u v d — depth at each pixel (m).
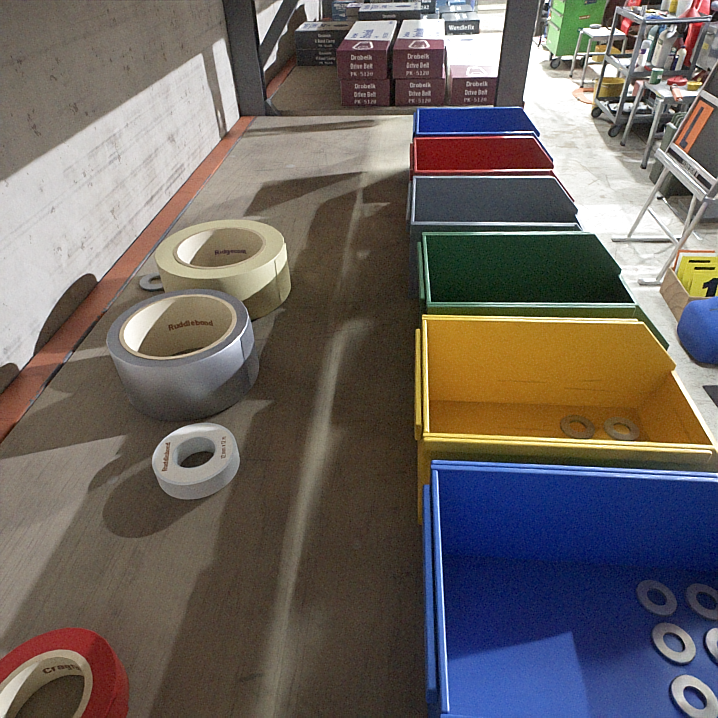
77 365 0.442
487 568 0.291
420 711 0.244
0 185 0.417
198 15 0.794
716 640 0.259
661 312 2.805
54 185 0.478
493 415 0.379
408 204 0.493
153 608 0.284
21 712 0.250
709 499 0.251
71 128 0.501
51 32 0.474
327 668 0.259
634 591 0.280
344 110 1.010
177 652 0.267
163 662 0.263
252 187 0.729
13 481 0.352
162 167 0.684
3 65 0.419
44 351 0.457
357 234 0.613
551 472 0.250
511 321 0.344
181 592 0.290
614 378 0.366
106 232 0.560
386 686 0.252
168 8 0.696
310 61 1.300
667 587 0.279
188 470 0.335
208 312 0.432
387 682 0.254
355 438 0.371
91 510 0.332
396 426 0.379
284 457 0.360
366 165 0.783
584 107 5.699
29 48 0.447
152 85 0.655
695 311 2.462
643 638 0.262
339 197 0.696
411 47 0.974
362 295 0.513
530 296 0.471
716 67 2.836
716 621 0.268
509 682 0.248
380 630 0.272
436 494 0.242
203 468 0.336
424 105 1.015
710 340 2.373
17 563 0.307
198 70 0.796
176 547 0.311
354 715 0.244
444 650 0.191
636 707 0.240
